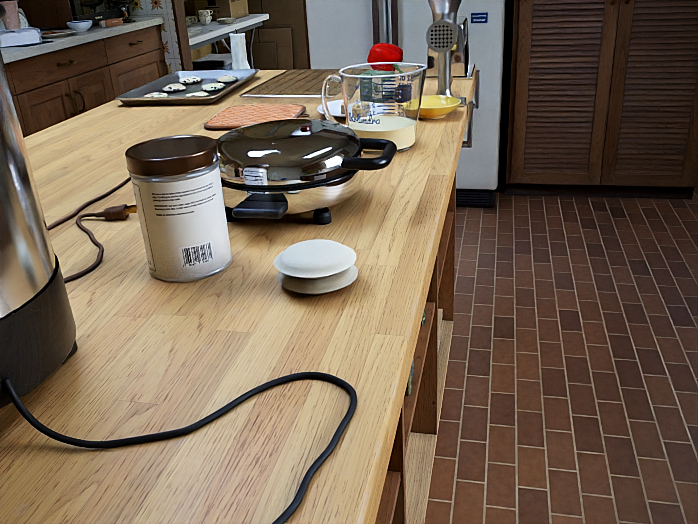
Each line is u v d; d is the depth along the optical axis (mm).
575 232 3015
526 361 2123
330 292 682
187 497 434
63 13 3531
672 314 2330
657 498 1579
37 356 503
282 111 1406
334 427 490
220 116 1396
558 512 1559
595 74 3095
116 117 1499
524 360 2128
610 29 2991
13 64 2849
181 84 1758
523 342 2223
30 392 551
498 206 3357
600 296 2474
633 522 1519
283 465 457
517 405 1926
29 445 490
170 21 4035
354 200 924
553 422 1850
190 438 488
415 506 1448
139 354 595
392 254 757
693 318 2299
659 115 3105
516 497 1609
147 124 1418
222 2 5357
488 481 1662
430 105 1377
